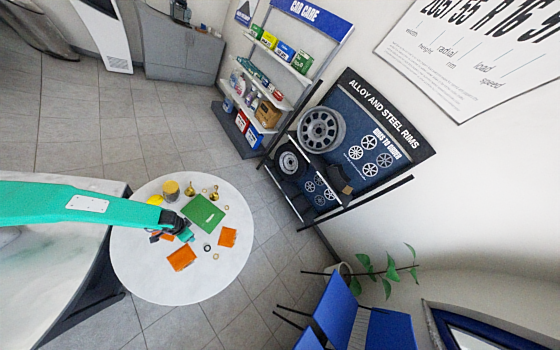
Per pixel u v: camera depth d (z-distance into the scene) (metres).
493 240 0.677
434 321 0.702
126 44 1.361
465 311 0.660
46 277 0.347
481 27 0.556
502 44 0.538
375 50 0.863
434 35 0.636
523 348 0.559
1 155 0.703
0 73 0.931
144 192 0.630
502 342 0.583
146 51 1.459
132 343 0.571
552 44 0.497
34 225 0.383
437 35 0.630
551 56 0.500
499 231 0.657
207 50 1.901
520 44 0.521
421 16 0.649
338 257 1.614
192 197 0.752
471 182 0.685
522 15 0.514
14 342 0.300
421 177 0.893
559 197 0.553
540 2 0.499
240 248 0.730
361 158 1.193
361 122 1.114
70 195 0.220
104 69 1.442
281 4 1.183
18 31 1.089
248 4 1.517
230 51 2.054
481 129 0.617
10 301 0.317
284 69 1.464
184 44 1.654
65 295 0.345
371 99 0.979
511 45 0.529
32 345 0.303
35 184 0.200
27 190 0.193
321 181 1.550
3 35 1.108
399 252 1.107
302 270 1.360
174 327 0.680
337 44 1.005
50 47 1.161
